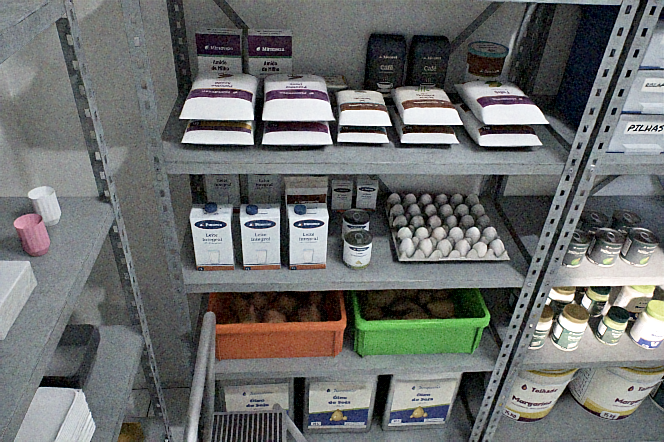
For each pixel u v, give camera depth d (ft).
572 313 5.078
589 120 3.584
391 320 4.823
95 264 5.699
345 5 4.319
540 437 6.004
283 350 4.958
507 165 3.760
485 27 4.509
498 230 4.985
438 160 3.728
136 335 3.735
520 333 4.881
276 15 4.324
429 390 5.570
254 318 4.961
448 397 5.669
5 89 4.455
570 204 4.011
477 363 5.086
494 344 5.294
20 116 4.666
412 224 4.781
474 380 6.609
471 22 4.476
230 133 3.622
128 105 4.680
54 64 4.423
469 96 3.981
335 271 4.396
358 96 3.940
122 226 3.273
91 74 4.495
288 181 4.443
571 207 4.013
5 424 1.928
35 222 2.674
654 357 5.253
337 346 4.995
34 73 4.454
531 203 5.400
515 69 4.703
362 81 4.711
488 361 5.113
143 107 3.296
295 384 6.434
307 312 5.012
